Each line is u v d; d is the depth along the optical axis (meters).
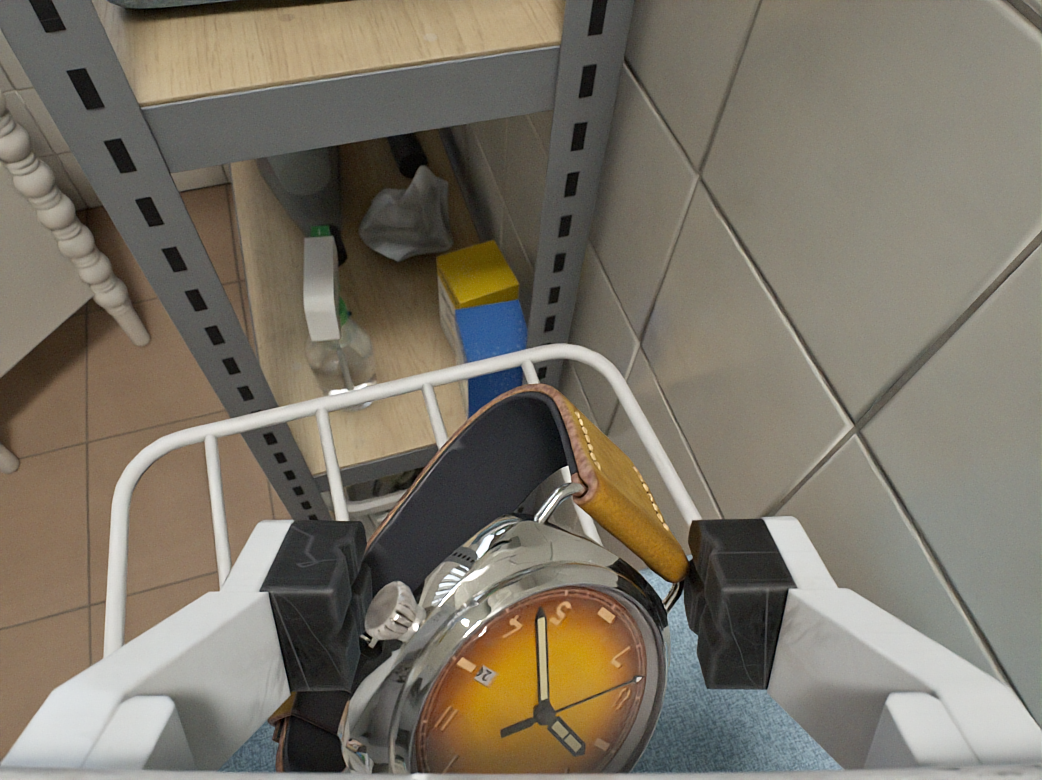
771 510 0.374
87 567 1.139
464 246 0.851
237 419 0.339
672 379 0.452
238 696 0.086
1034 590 0.220
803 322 0.306
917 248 0.235
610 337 0.546
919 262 0.236
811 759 0.259
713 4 0.313
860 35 0.236
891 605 0.291
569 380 0.684
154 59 0.342
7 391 1.298
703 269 0.380
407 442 0.711
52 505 1.189
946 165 0.216
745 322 0.352
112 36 0.351
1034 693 0.228
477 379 0.654
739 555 0.092
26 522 1.171
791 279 0.307
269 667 0.089
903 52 0.221
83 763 0.064
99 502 1.197
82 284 1.181
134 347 1.363
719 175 0.342
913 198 0.231
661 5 0.356
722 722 0.264
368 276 0.819
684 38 0.343
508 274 0.683
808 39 0.261
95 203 1.538
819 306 0.293
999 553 0.230
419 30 0.366
